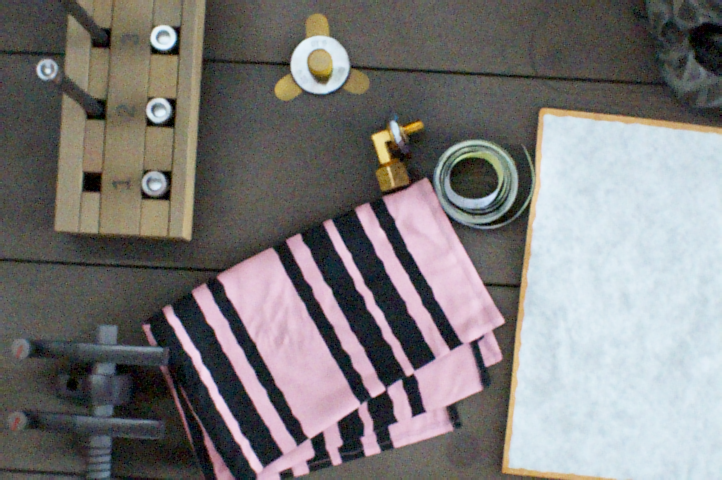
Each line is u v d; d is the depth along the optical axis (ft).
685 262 3.582
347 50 3.625
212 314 3.551
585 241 3.585
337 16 3.629
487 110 3.617
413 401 3.558
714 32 3.603
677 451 3.564
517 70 3.622
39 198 3.607
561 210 3.588
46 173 3.610
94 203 3.459
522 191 3.607
